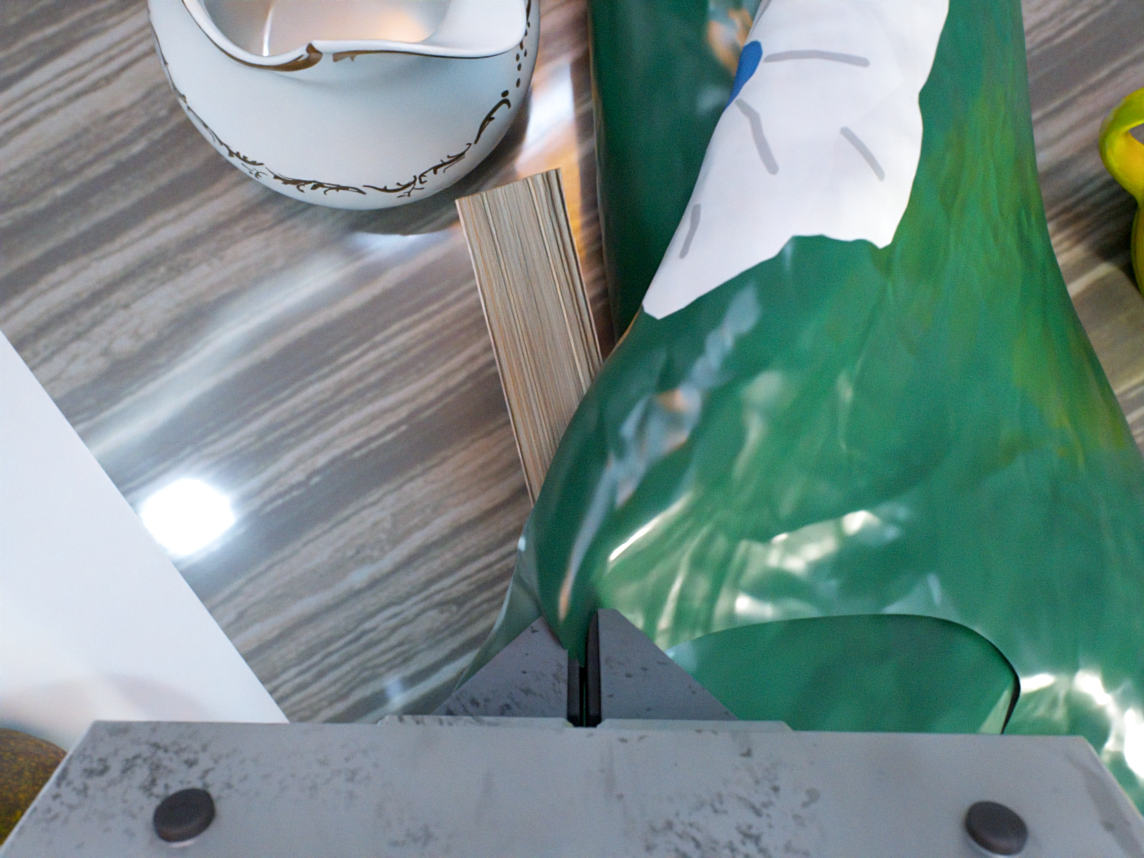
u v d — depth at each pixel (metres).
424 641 0.301
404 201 0.241
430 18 0.260
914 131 0.173
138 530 0.289
